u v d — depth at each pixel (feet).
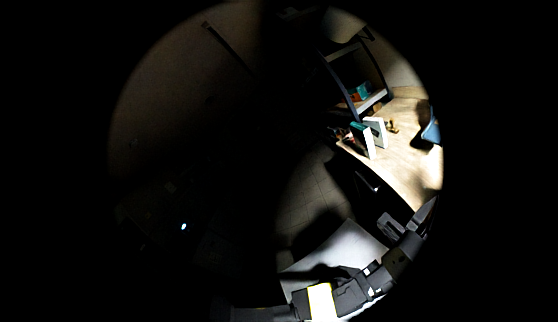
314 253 1.187
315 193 5.072
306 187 5.916
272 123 8.602
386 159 0.873
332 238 1.196
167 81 1.446
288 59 3.131
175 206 4.299
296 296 0.285
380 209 1.850
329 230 3.110
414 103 0.646
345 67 2.148
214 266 2.859
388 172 0.768
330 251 1.057
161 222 3.103
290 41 1.890
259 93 7.674
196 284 1.853
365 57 1.191
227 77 3.599
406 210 0.464
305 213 4.550
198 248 2.923
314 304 0.207
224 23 0.999
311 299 0.239
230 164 10.895
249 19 1.197
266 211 6.745
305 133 9.001
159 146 3.155
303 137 9.191
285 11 0.918
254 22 1.384
